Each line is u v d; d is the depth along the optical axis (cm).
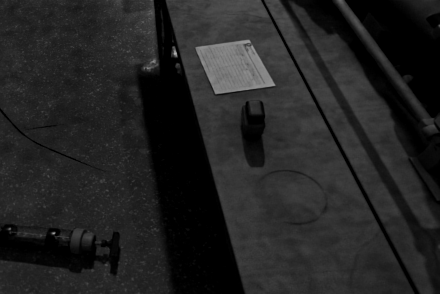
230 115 77.4
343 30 90.3
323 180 67.5
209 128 75.8
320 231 62.2
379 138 72.0
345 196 65.5
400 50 81.0
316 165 69.4
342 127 74.0
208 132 75.2
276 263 59.6
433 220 62.1
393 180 66.7
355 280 57.4
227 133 74.8
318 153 70.9
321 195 65.9
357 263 58.9
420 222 62.0
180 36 92.6
